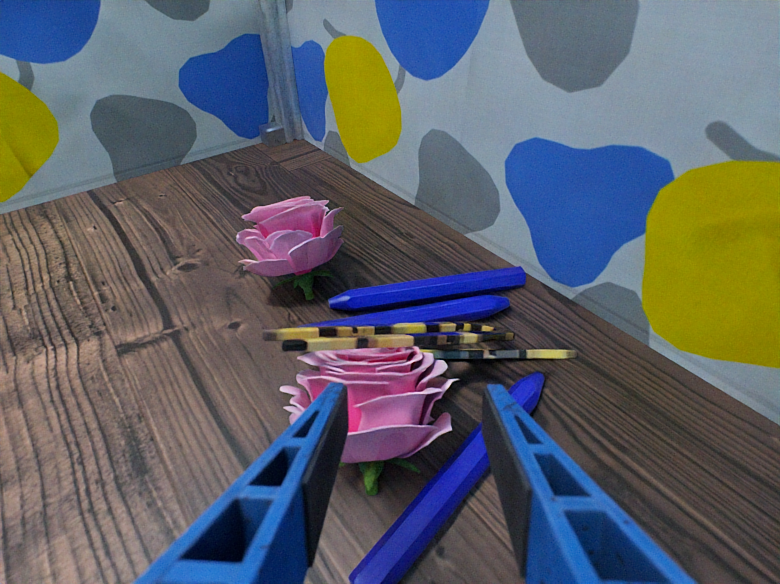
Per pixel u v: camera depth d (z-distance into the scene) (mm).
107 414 186
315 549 76
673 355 209
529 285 253
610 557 60
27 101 287
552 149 211
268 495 65
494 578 140
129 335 221
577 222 218
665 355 212
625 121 179
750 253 164
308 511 71
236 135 394
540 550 63
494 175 248
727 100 149
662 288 198
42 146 306
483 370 205
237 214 313
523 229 249
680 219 179
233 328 225
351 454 138
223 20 336
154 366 206
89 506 157
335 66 325
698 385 199
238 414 186
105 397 192
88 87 304
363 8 273
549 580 59
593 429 182
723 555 146
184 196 333
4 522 152
